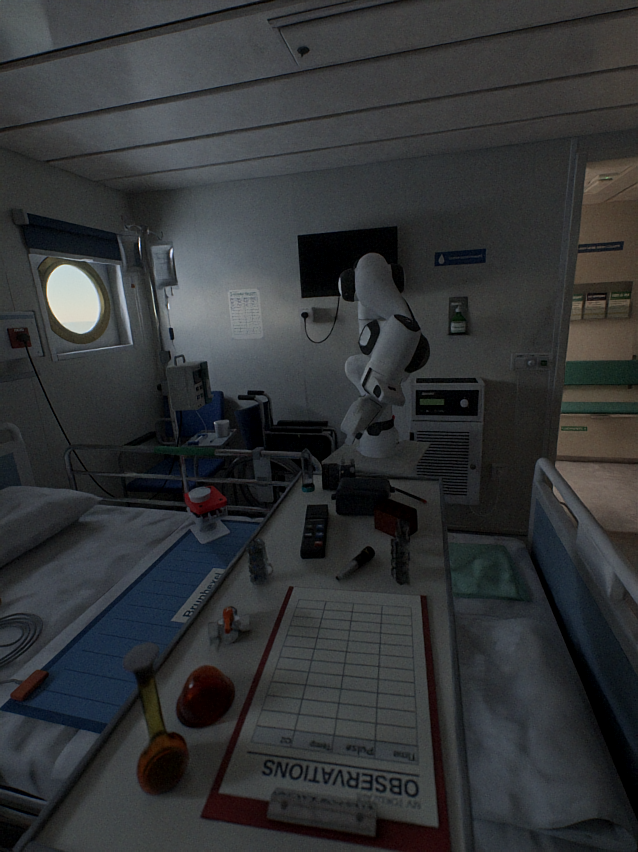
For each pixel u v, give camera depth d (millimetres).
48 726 738
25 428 1795
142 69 1197
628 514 2579
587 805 543
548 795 582
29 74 1195
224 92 1342
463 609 972
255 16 1004
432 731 435
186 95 1368
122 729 456
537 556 1177
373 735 432
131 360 2435
